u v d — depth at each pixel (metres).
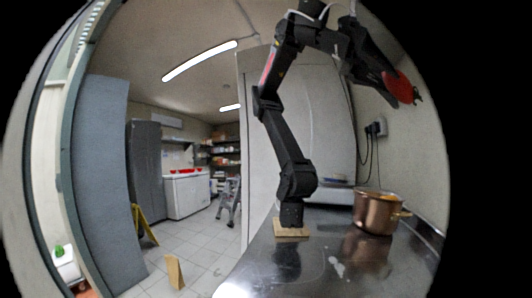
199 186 2.948
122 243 0.874
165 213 2.457
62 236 0.722
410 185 0.141
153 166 2.160
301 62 0.571
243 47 1.034
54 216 0.651
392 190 0.254
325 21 0.064
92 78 0.454
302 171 0.240
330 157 0.645
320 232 0.268
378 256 0.125
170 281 1.005
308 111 0.654
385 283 0.068
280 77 0.280
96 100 0.559
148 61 1.056
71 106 0.367
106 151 0.733
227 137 4.157
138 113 2.113
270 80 0.296
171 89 1.899
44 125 0.398
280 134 0.292
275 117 0.323
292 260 0.196
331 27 0.273
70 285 0.466
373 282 0.086
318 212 0.390
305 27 0.095
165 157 2.888
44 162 0.505
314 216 0.363
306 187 0.240
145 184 2.046
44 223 0.509
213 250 1.596
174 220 2.542
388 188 0.284
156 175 2.233
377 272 0.097
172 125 3.014
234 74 1.629
